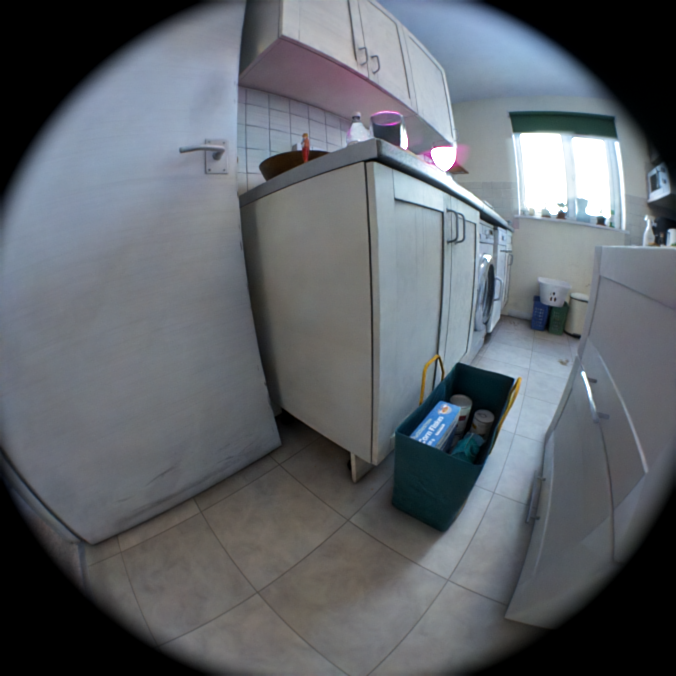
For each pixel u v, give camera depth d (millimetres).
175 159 421
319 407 713
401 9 583
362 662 210
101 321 397
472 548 448
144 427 507
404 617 309
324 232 489
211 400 654
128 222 393
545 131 1281
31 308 256
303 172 470
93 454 393
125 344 451
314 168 446
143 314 474
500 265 1505
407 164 405
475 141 1811
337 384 618
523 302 2102
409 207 481
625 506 138
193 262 541
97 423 406
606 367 370
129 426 474
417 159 429
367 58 524
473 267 936
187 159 443
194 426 622
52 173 211
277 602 355
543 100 1124
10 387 219
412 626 283
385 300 468
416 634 262
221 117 455
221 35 312
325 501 662
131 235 408
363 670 190
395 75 696
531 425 839
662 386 151
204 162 477
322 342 606
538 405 946
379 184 384
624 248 293
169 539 470
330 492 695
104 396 420
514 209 1856
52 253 273
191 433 617
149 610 241
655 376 173
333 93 702
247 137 676
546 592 184
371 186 383
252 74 505
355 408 599
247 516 598
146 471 513
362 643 257
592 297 522
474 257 928
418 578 403
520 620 209
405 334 574
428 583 384
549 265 1800
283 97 700
